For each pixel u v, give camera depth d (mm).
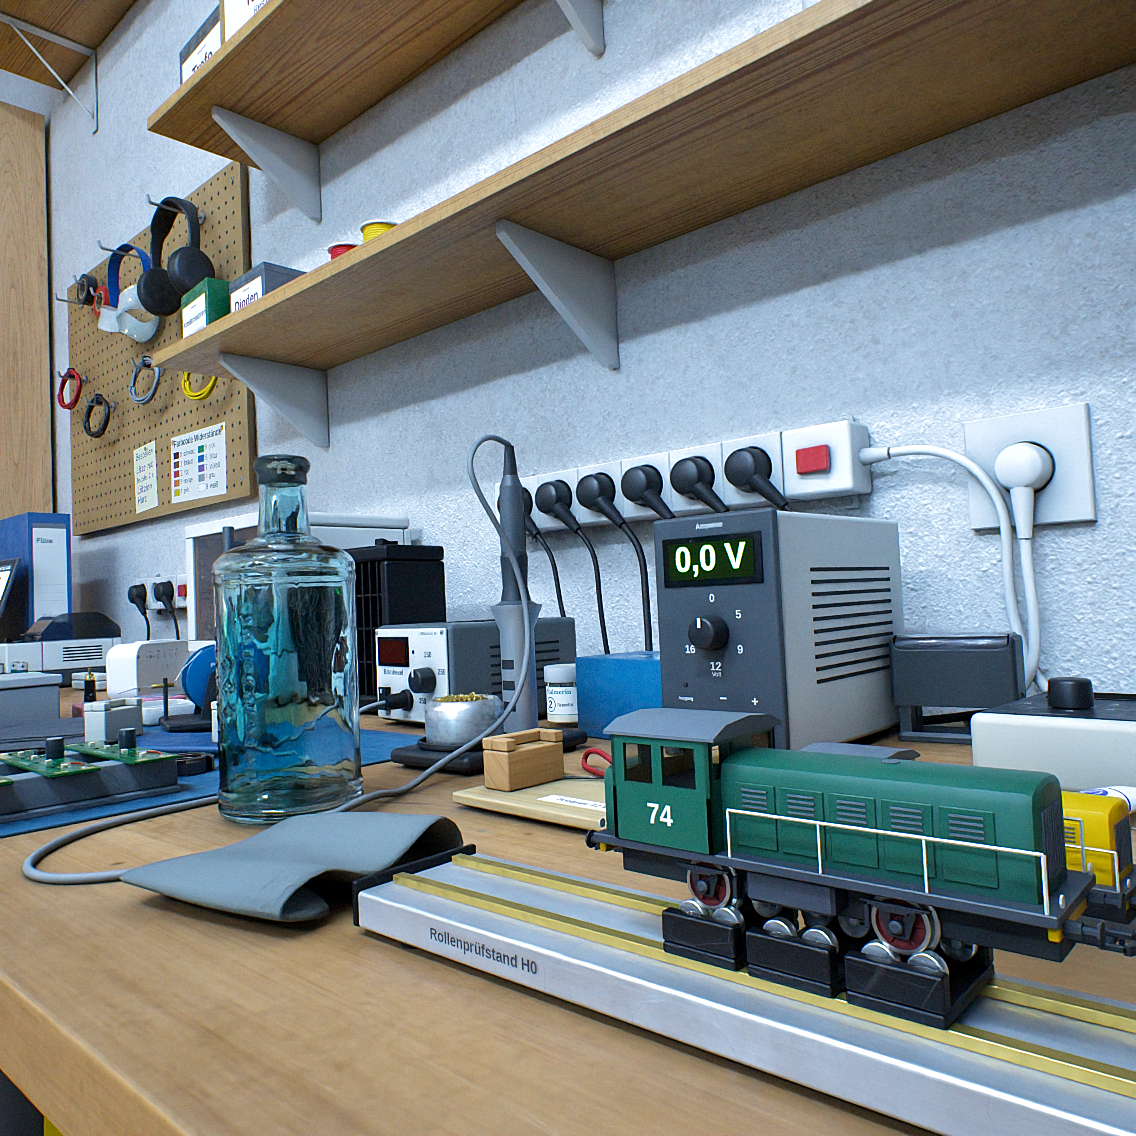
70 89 2033
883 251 738
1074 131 642
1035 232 660
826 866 198
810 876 196
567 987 229
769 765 210
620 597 930
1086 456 628
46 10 1792
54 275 2106
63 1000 252
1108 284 628
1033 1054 167
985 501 674
